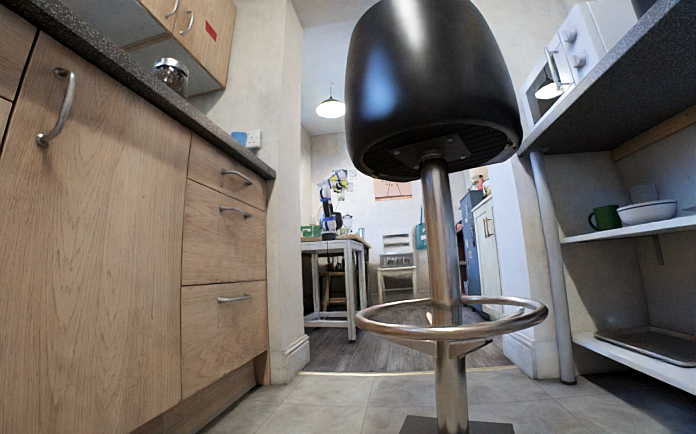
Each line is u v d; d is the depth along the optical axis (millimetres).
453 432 506
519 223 1071
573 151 1042
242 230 1006
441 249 584
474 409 784
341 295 3645
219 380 851
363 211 3826
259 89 1370
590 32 656
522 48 1192
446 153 661
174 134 681
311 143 4144
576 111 735
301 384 1076
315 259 2287
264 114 1333
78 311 410
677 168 766
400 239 3603
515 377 973
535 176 1023
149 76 553
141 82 533
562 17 1191
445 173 621
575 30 701
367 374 1159
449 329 402
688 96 641
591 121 792
